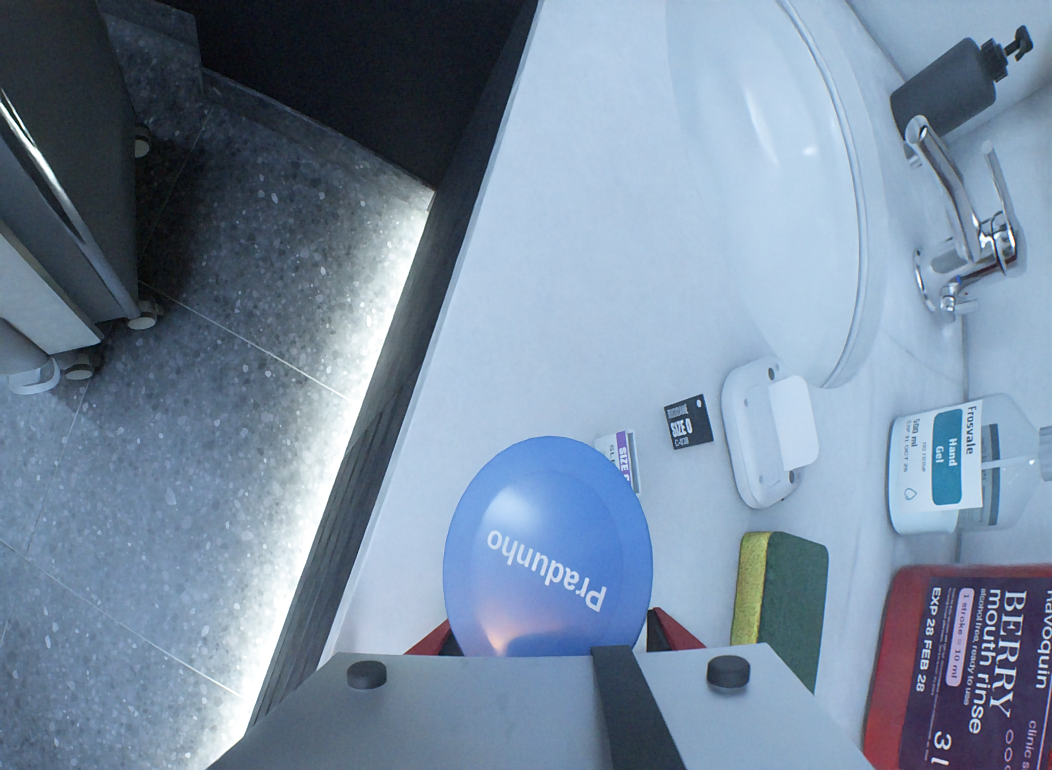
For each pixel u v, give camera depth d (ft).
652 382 0.942
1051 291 0.743
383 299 4.171
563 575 0.440
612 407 0.927
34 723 3.620
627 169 0.980
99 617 3.752
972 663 0.656
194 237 4.060
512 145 0.952
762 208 1.602
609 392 0.929
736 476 0.930
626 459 0.818
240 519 3.923
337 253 4.165
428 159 3.710
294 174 4.187
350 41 3.045
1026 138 0.815
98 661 3.723
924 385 1.080
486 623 0.467
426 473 0.880
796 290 1.457
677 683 0.194
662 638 0.403
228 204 4.110
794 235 1.504
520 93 0.966
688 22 1.498
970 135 1.115
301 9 2.964
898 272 1.101
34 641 3.678
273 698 2.280
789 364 1.338
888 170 1.145
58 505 3.786
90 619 3.743
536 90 0.971
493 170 0.944
